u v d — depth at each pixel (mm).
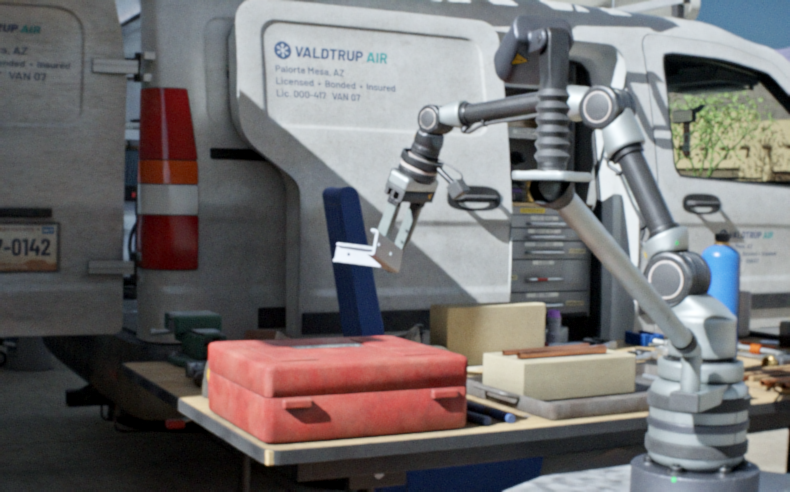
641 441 1753
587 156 4814
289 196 3807
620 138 1536
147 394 3681
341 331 3747
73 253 3702
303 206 3679
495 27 4362
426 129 1759
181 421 2022
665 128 4659
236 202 3780
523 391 1745
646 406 1703
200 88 3765
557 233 4656
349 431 1477
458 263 3954
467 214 3959
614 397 1815
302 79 3734
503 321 2175
